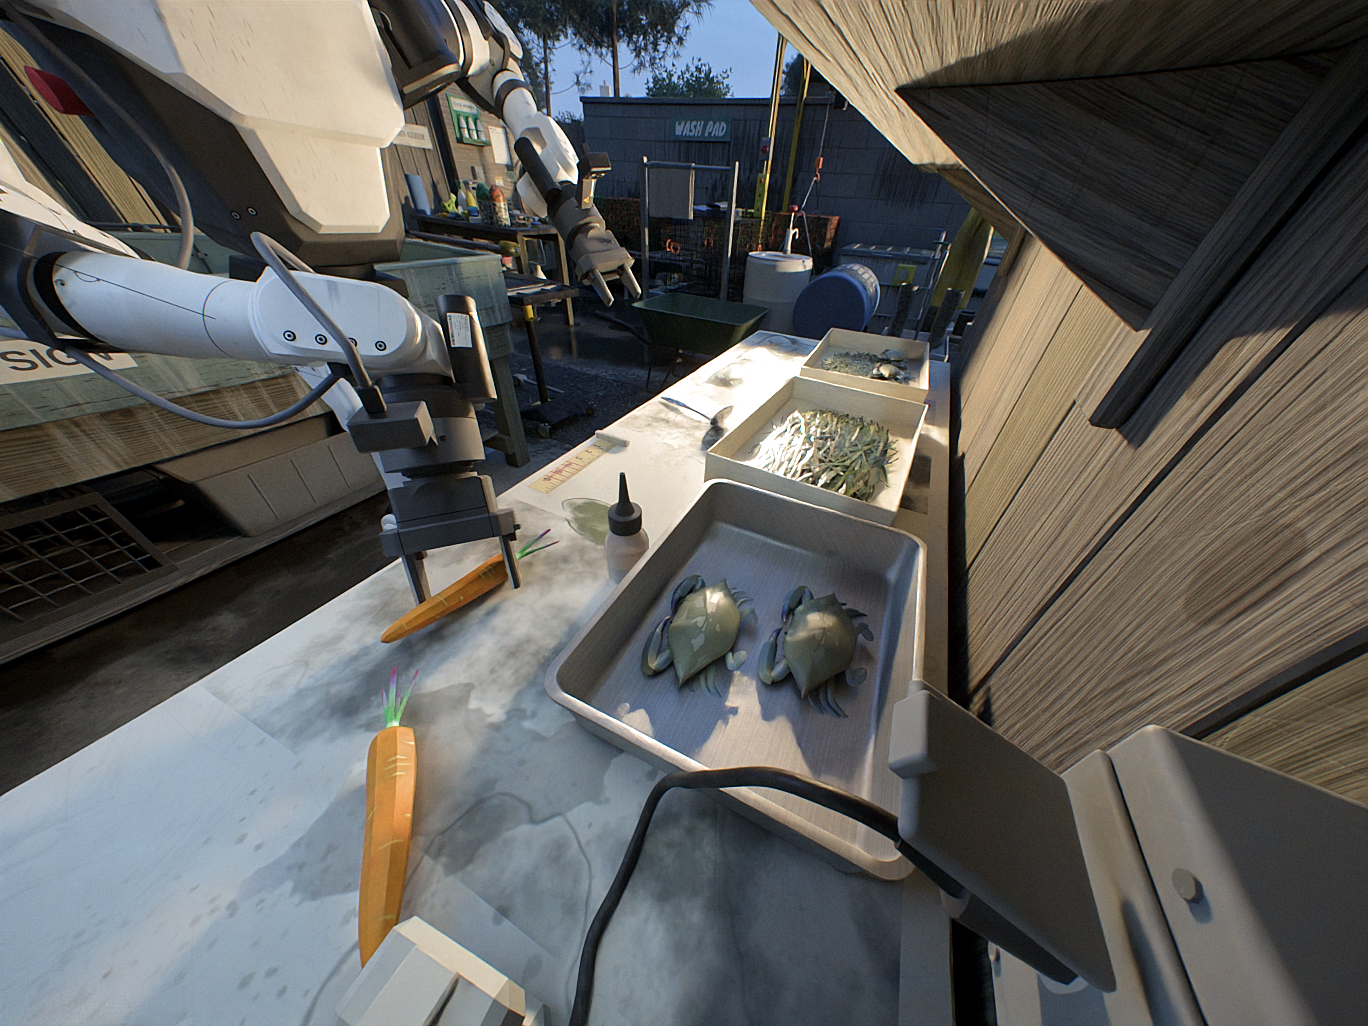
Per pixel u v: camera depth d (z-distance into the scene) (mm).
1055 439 415
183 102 455
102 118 503
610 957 255
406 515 402
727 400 940
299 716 355
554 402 2590
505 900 272
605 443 751
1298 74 231
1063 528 343
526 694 378
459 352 405
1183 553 222
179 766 325
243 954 254
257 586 1538
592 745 347
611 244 831
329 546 1714
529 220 4078
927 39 200
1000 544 459
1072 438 381
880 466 718
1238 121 242
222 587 1526
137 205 2892
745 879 286
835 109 4156
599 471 678
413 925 197
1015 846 126
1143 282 283
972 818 126
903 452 782
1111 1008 125
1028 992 155
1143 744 143
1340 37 213
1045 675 301
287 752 333
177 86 443
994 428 636
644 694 381
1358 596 152
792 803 320
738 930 267
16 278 328
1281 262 234
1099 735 236
